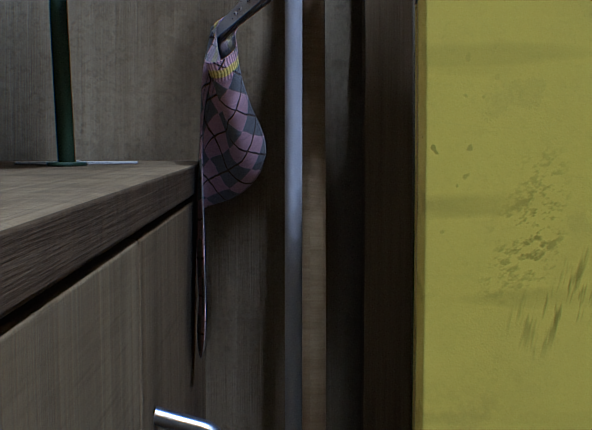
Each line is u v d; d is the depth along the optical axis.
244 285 1.079
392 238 1.037
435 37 0.200
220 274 1.078
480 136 0.201
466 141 0.201
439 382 0.204
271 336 1.082
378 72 1.027
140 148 1.070
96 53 1.065
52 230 0.365
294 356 0.323
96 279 0.460
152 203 0.630
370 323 1.042
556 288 0.201
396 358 1.044
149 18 1.063
